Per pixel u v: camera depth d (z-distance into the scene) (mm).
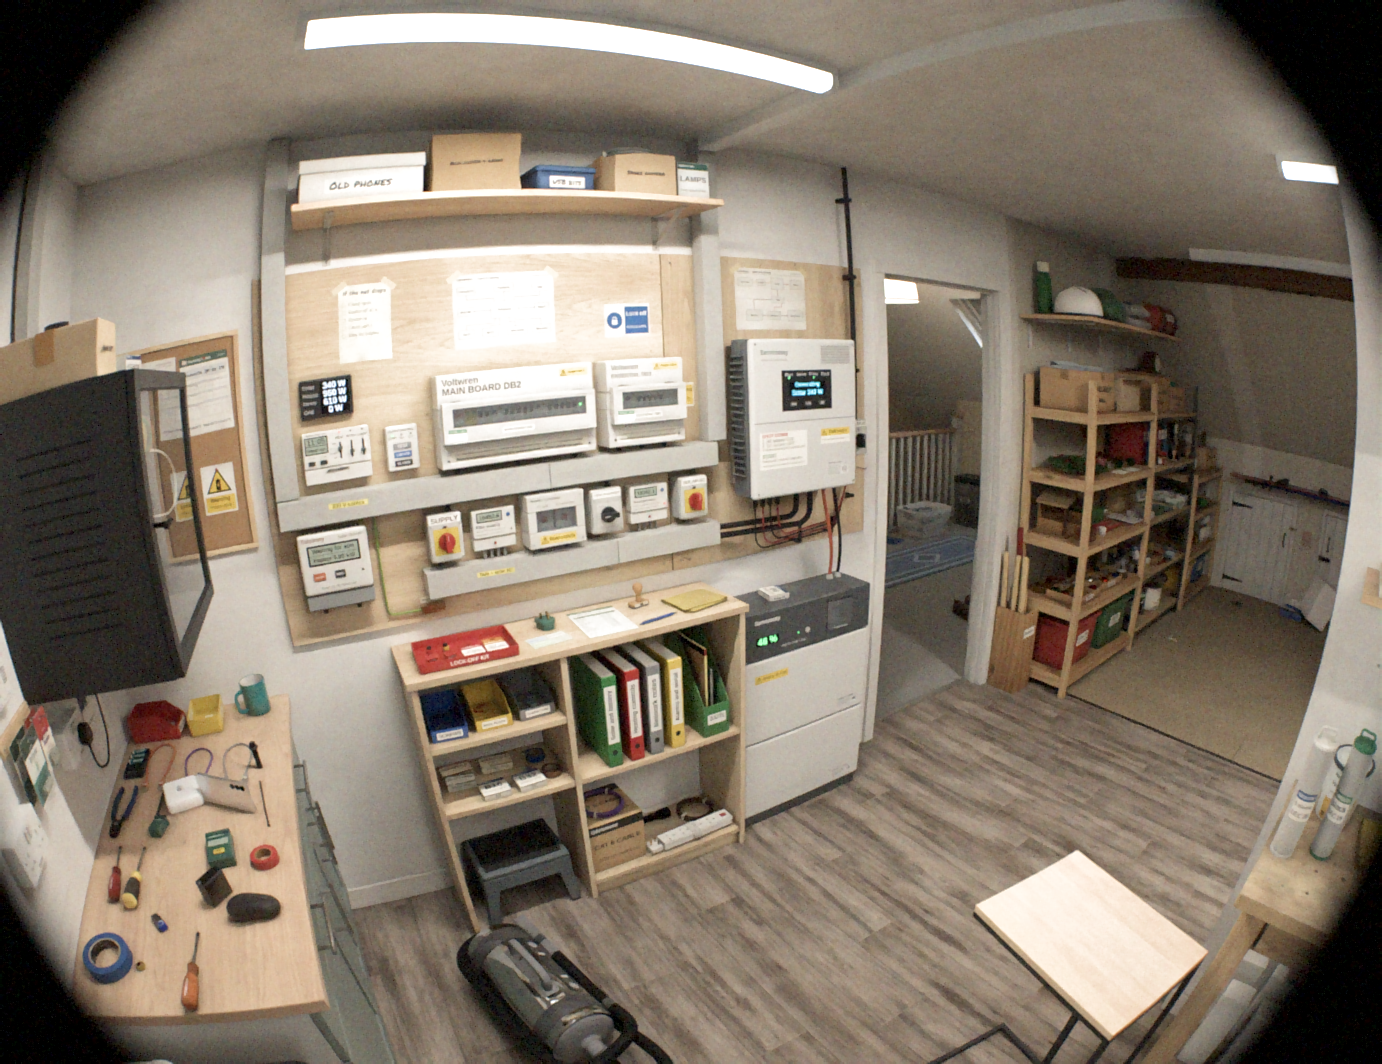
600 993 1531
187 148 1206
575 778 1994
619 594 2262
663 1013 1634
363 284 1646
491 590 2025
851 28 1113
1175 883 1749
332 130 1443
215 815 1172
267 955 826
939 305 5437
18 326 834
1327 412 2999
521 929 1709
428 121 1554
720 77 1445
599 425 2067
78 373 824
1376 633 814
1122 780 2426
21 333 844
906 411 7635
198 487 1531
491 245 1814
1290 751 2231
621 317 2045
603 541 2109
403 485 1764
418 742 1845
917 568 5376
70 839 837
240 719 1595
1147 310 3226
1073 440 3509
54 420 789
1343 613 899
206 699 1606
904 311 5862
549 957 1602
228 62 862
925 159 2106
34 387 768
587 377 1947
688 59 1207
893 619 4417
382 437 1772
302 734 1812
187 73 827
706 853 2358
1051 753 2734
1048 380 3048
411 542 1874
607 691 2004
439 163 1496
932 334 5923
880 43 1175
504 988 1486
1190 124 1177
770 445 2199
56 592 840
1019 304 3034
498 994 1501
